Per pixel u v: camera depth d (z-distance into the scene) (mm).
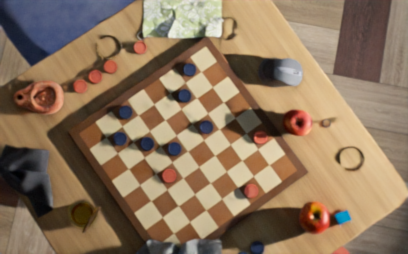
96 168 1975
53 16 2358
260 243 1958
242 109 2011
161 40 2050
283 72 2002
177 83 2018
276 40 2057
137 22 2057
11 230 2696
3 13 2346
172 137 1993
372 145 2015
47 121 2005
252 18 2066
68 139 1998
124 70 2033
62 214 1965
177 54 2044
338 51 2835
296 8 2860
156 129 1996
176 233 1952
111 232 1960
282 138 2000
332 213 1982
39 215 1962
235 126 2002
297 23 2850
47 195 1955
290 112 1974
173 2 2067
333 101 2032
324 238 1971
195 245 1935
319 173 1999
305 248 1965
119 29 2052
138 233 1950
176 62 2028
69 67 2031
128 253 1952
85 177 1982
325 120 2023
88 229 1960
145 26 2053
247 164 1986
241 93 2018
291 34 2061
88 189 1977
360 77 2821
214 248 1932
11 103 2011
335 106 2030
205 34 2045
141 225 1953
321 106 2029
